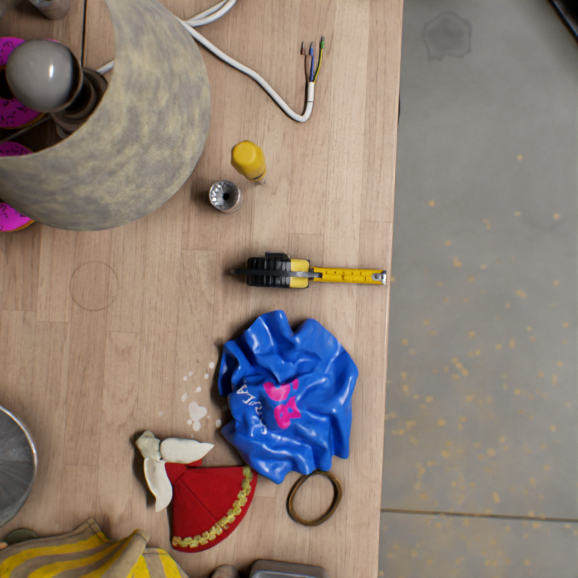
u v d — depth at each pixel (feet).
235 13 2.745
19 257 2.728
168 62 1.829
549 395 5.535
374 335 2.697
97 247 2.725
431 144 5.611
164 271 2.718
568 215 5.576
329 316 2.702
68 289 2.722
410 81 5.630
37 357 2.715
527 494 5.514
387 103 2.724
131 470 2.696
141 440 2.626
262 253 2.714
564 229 5.573
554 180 5.587
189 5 2.749
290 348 2.585
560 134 5.597
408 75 5.631
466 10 5.640
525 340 5.551
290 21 2.740
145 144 1.804
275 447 2.562
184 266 2.717
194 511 2.600
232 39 2.742
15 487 2.662
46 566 2.383
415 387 5.554
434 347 5.561
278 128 2.728
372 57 2.731
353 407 2.690
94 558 2.484
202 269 2.716
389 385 5.558
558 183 5.585
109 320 2.715
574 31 5.621
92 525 2.684
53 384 2.711
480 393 5.544
